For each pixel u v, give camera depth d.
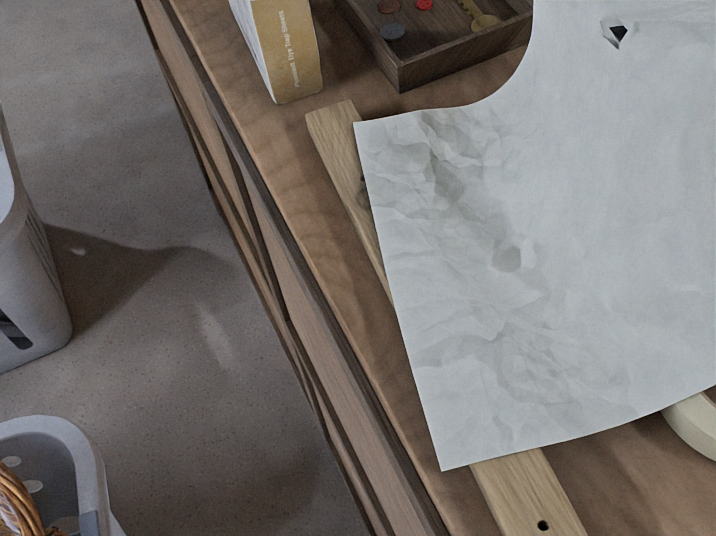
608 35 0.482
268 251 0.930
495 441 0.471
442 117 0.622
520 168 0.575
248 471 1.410
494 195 0.584
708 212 0.467
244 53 0.718
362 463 0.908
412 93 0.668
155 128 1.916
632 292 0.488
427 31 0.701
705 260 0.469
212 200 1.771
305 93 0.674
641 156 0.471
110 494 1.412
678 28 0.462
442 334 0.514
